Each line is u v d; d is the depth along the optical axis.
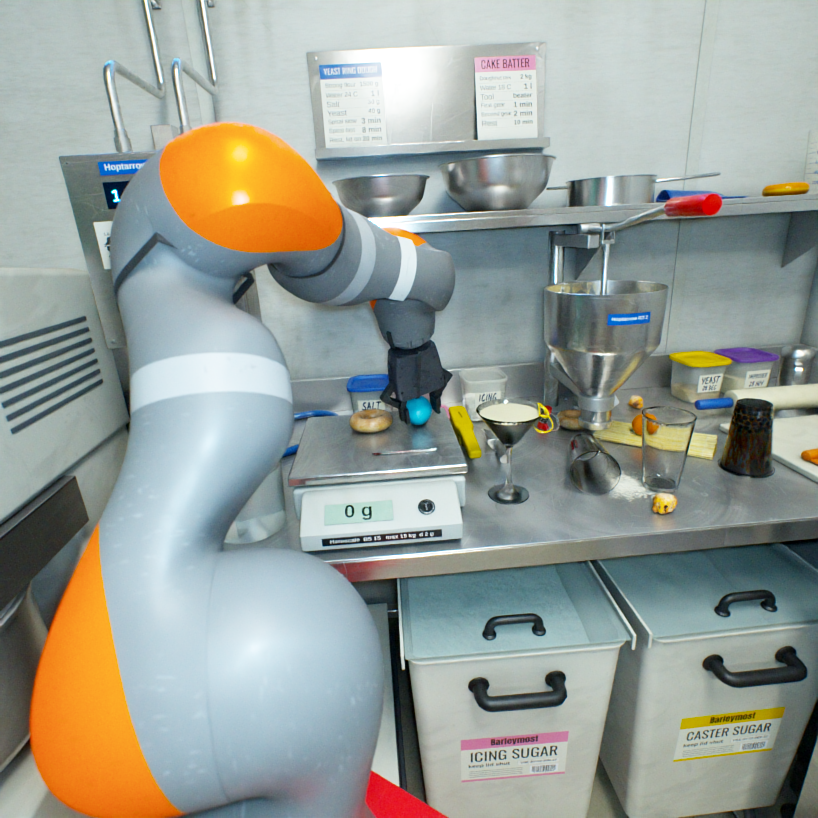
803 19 1.186
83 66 1.126
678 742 0.971
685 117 1.239
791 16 1.182
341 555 0.784
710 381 1.284
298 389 1.389
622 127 1.237
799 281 1.395
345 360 1.388
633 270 1.356
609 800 1.191
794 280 1.393
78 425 1.081
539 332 1.397
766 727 0.976
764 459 0.921
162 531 0.343
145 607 0.320
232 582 0.345
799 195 1.055
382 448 0.931
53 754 0.302
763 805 1.075
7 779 0.877
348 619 0.359
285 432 0.422
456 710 0.903
